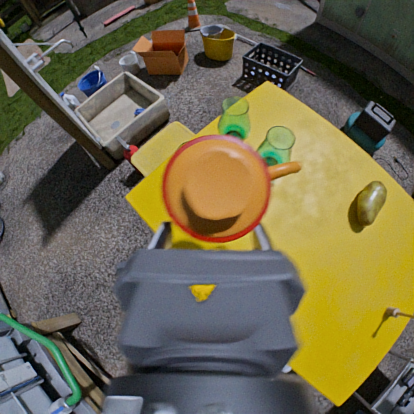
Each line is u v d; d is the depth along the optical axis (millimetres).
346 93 1644
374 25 1507
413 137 1466
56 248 1450
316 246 362
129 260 127
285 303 93
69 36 2472
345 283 337
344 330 313
